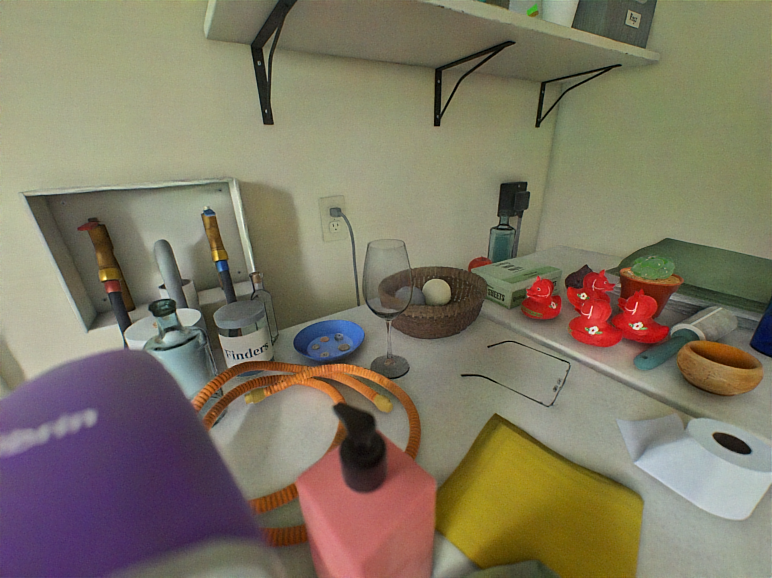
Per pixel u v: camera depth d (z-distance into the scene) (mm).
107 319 578
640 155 981
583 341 578
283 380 493
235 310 522
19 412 113
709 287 635
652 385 482
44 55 478
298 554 295
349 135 767
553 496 329
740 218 835
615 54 783
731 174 830
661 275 619
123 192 571
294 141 705
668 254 780
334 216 779
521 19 578
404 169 880
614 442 391
